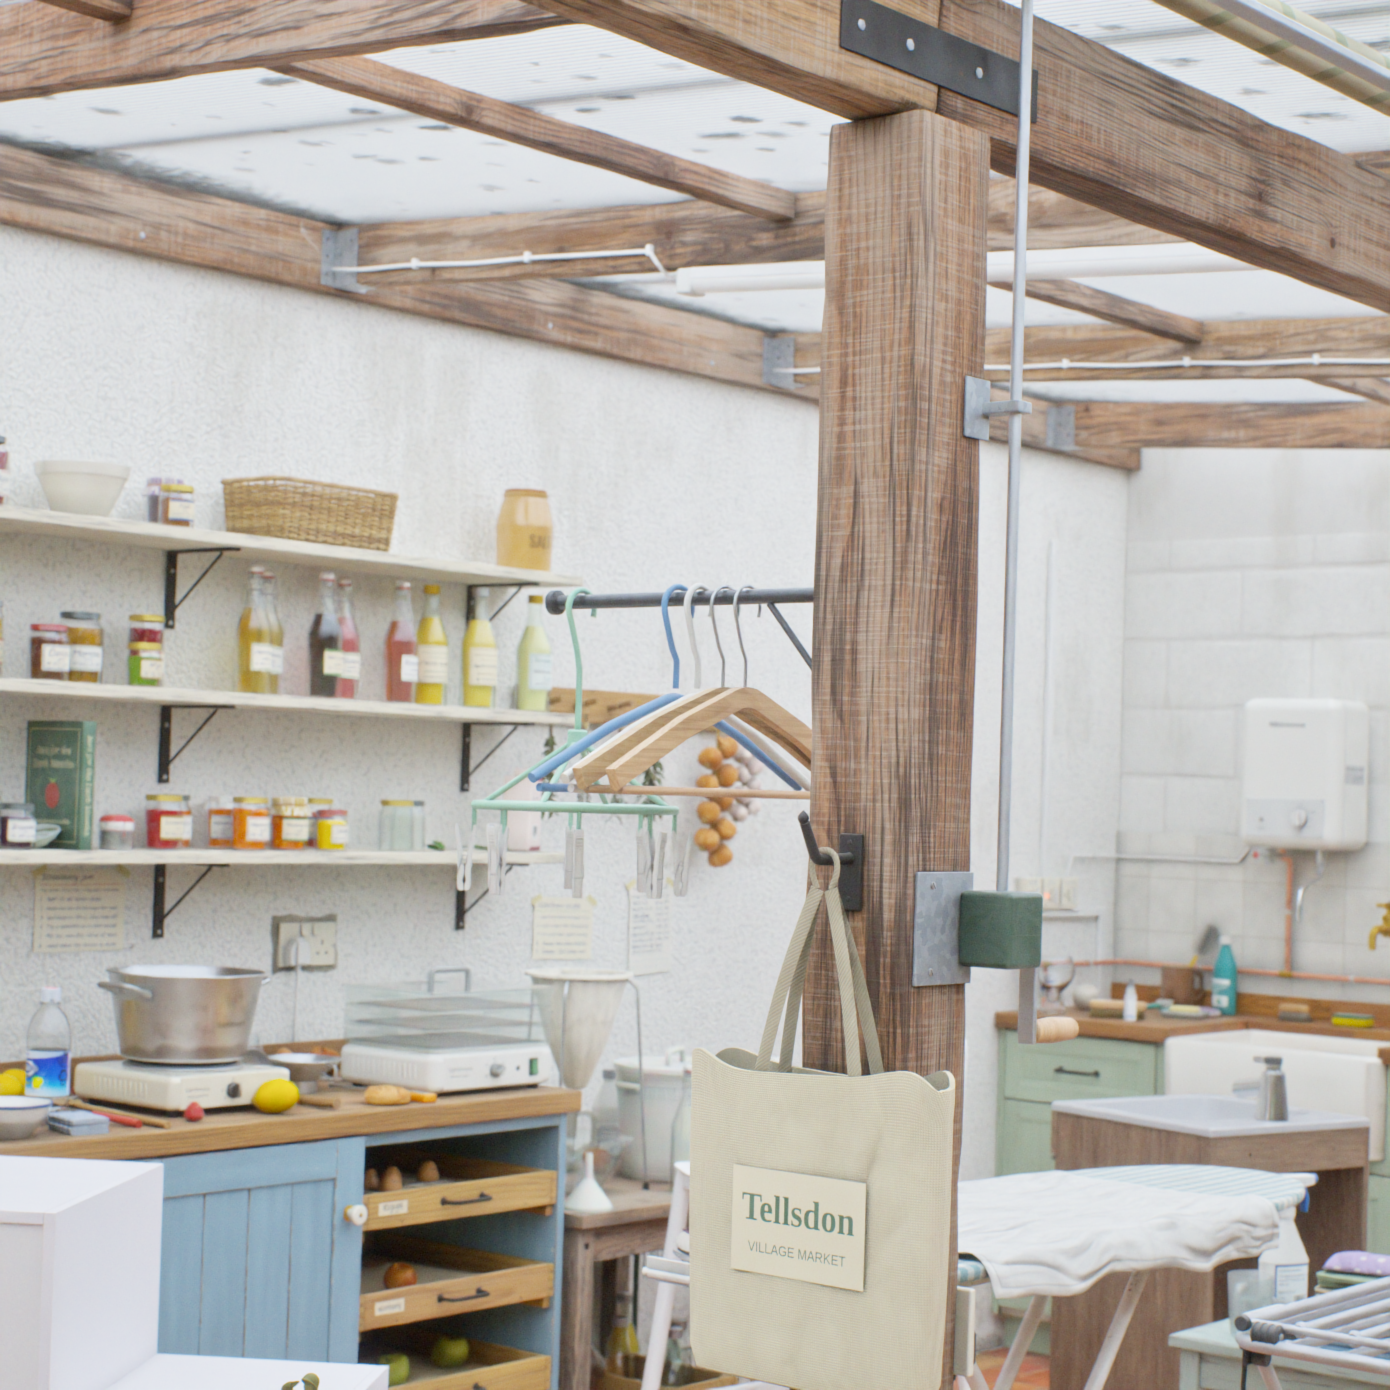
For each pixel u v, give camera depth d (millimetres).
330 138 4374
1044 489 7326
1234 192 3085
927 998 2582
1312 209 3235
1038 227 4182
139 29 3419
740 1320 2566
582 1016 5310
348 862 5058
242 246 5065
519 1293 4974
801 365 6260
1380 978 7088
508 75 3799
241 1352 4438
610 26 2333
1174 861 7504
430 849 5468
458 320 5524
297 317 5234
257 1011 5169
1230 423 6924
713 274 4615
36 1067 4310
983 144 2646
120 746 4911
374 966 5406
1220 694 7444
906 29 2576
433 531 5525
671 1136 5535
